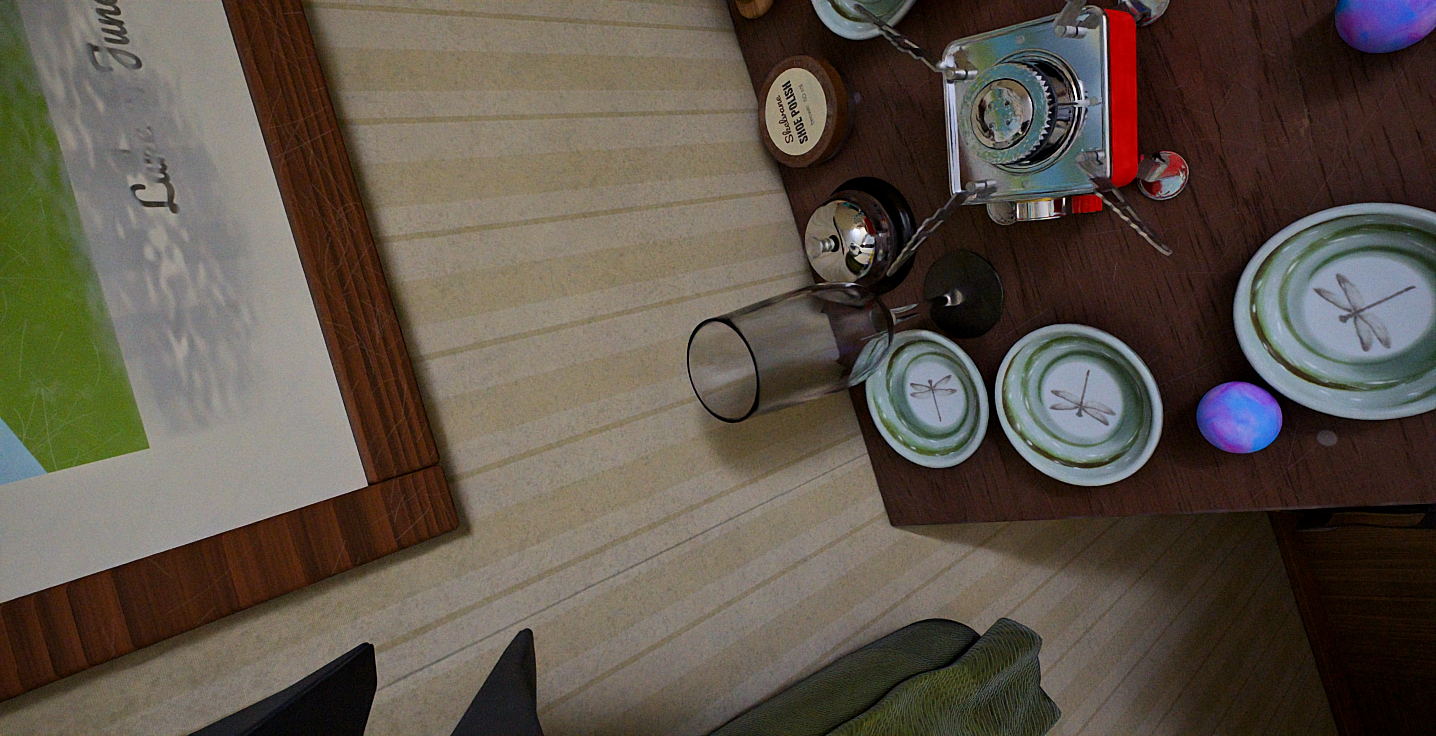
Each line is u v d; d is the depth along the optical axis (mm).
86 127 335
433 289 425
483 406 429
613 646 447
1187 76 389
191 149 357
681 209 544
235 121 371
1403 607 1030
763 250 585
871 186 536
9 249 311
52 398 310
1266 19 361
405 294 415
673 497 492
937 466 529
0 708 292
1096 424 455
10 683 280
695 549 494
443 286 429
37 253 316
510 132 474
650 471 486
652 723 452
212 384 344
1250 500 411
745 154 594
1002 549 690
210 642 335
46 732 298
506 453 431
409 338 412
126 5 353
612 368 484
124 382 325
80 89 335
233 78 374
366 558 358
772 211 599
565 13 517
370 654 203
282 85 378
